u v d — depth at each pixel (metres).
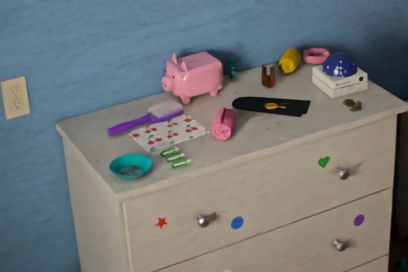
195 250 2.506
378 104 2.667
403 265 3.309
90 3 2.556
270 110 2.648
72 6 2.532
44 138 2.651
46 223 2.768
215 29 2.795
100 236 2.571
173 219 2.426
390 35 3.154
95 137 2.548
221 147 2.478
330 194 2.675
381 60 3.179
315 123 2.579
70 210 2.793
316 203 2.662
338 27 3.027
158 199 2.376
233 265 2.597
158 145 2.495
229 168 2.452
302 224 2.667
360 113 2.622
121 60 2.677
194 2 2.721
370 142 2.673
